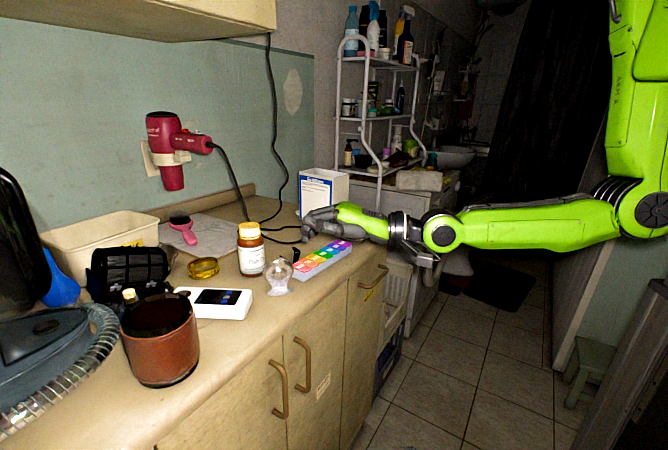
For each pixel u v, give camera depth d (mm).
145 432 371
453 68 3162
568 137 2928
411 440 1268
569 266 1942
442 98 2944
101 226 749
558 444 1264
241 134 1147
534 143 3138
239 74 1081
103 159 800
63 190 746
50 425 371
